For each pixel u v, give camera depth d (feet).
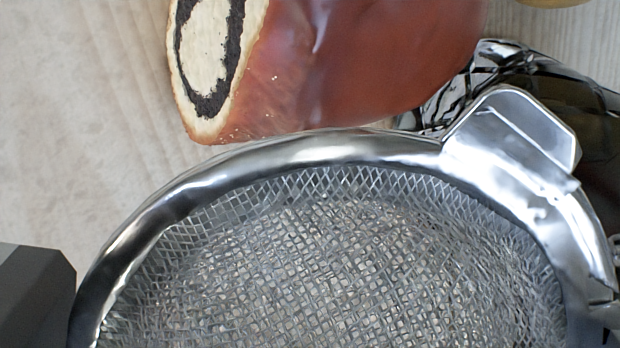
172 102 0.887
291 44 0.724
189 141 0.920
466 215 0.294
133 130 0.879
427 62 0.795
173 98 0.885
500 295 0.263
